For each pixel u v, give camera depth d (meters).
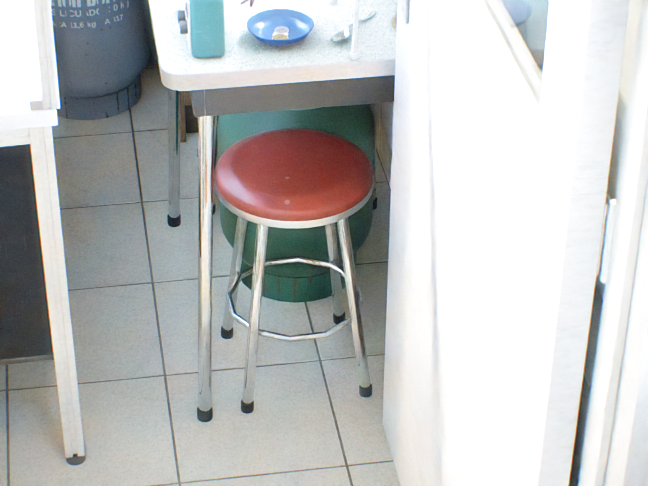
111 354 3.205
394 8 2.776
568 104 1.691
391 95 2.730
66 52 3.786
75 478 2.919
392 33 2.702
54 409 3.071
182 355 3.204
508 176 1.962
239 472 2.935
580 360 1.848
